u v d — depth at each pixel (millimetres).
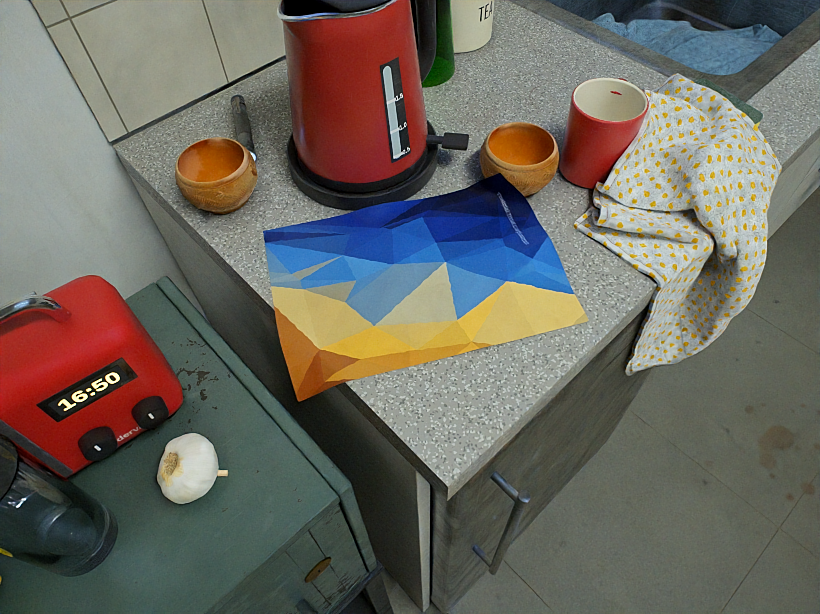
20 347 436
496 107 772
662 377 1543
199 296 967
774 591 1245
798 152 733
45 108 678
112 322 451
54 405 447
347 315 585
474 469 516
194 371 599
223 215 670
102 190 789
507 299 583
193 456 493
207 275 780
